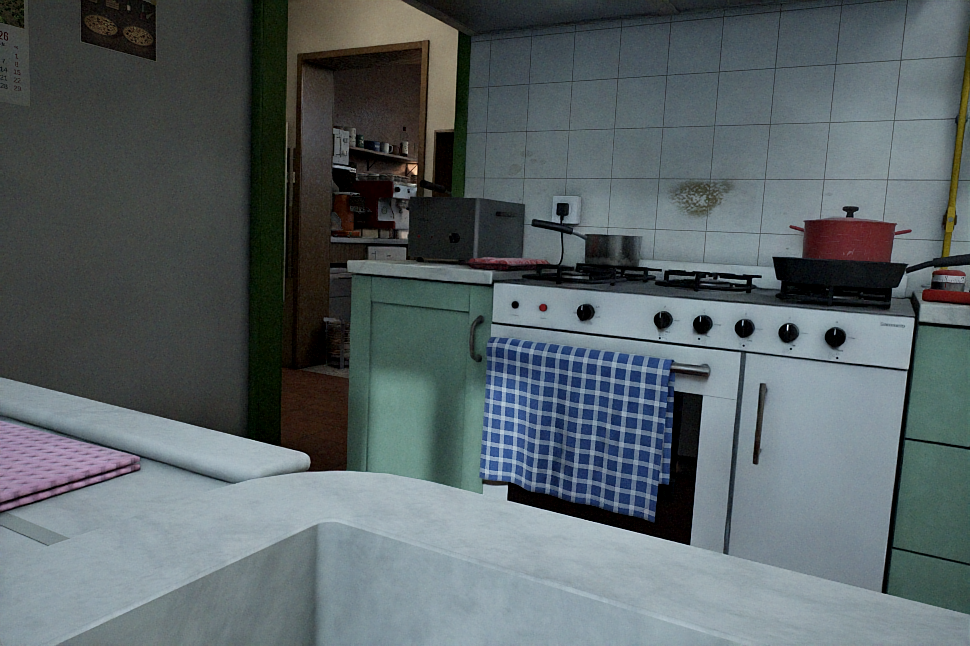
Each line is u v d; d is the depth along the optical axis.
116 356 2.557
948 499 1.370
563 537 0.211
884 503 1.411
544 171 2.349
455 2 2.115
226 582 0.186
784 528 1.506
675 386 1.583
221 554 0.189
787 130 1.987
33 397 0.341
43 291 2.315
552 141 2.328
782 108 1.989
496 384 1.716
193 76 2.718
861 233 1.686
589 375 1.602
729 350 1.564
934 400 1.368
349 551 0.215
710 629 0.164
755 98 2.021
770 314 1.482
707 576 0.190
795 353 1.464
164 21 2.591
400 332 1.975
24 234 2.247
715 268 2.071
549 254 2.363
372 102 6.339
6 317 2.225
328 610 0.220
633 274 2.159
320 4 4.616
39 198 2.276
